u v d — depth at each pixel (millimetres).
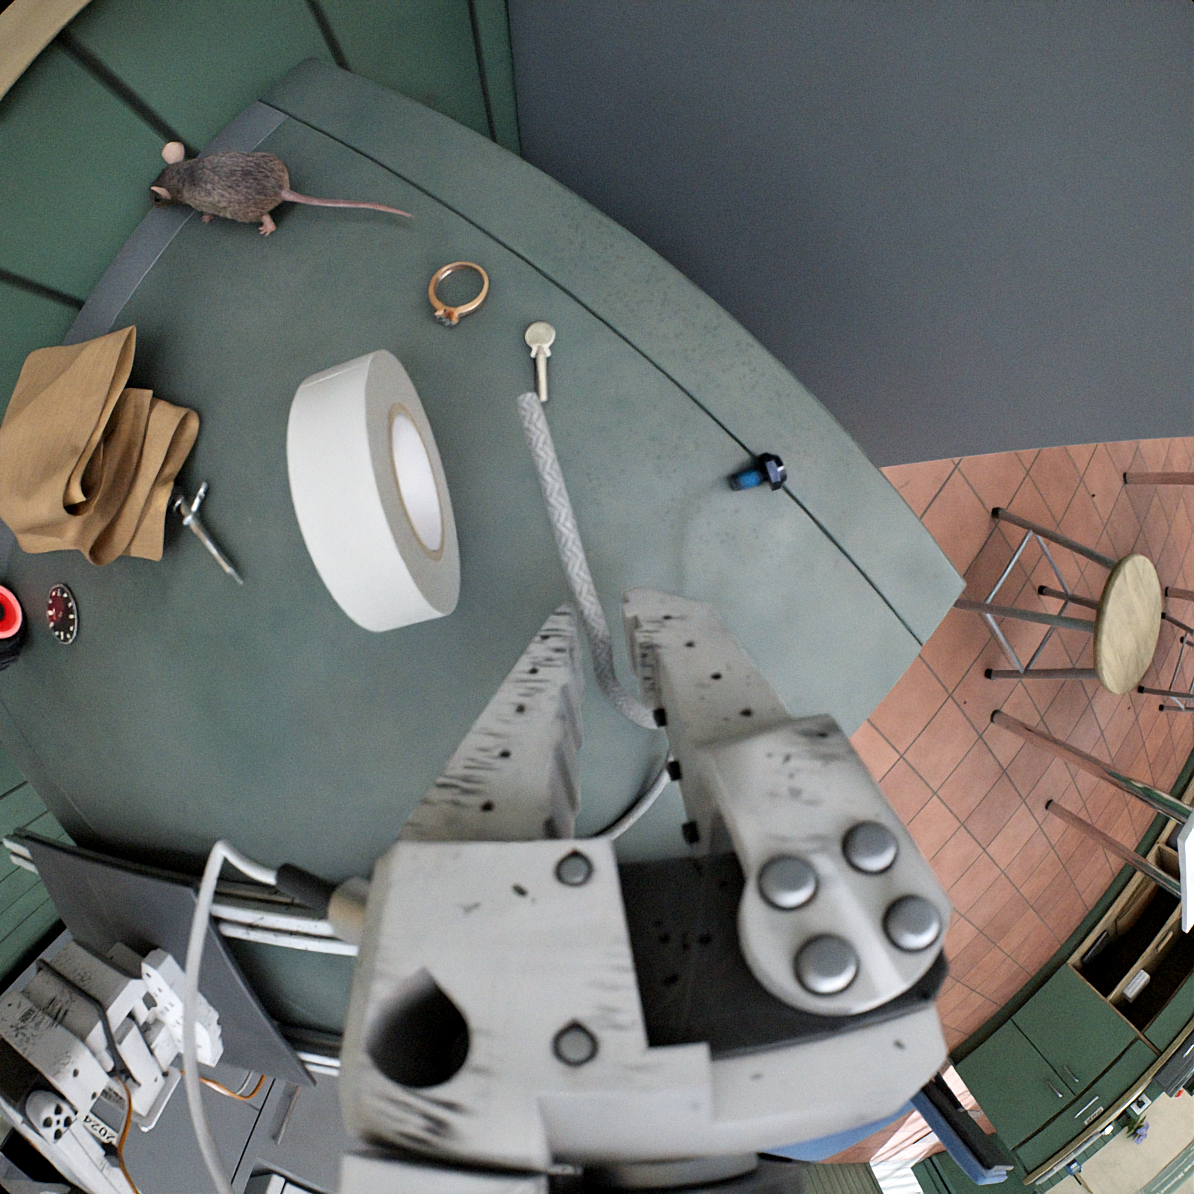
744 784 57
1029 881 1305
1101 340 149
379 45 163
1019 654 1152
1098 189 91
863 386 361
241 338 155
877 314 279
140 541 150
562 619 109
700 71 183
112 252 142
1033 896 1325
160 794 177
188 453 154
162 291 146
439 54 200
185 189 116
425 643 177
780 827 52
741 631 184
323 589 171
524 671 96
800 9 111
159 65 76
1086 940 1313
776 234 281
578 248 161
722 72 176
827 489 179
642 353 169
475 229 157
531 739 81
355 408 99
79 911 156
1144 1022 906
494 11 187
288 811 182
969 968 1350
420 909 51
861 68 126
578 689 109
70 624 160
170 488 147
